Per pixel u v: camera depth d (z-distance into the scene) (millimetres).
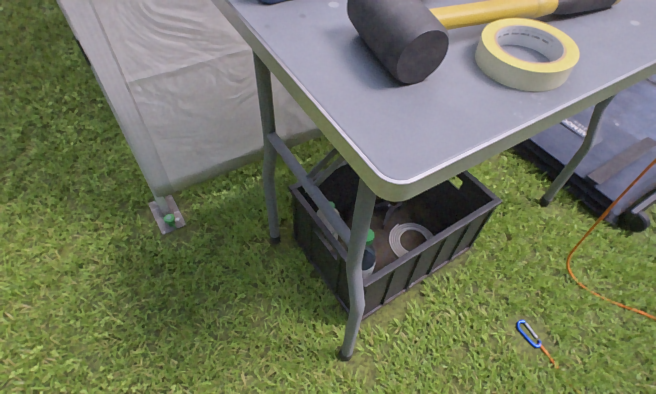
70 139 1259
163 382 876
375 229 1123
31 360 882
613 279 1075
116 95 798
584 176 1199
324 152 1312
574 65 370
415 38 330
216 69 873
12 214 1107
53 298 974
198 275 1010
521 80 367
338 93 359
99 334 929
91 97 1404
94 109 1352
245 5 438
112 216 1120
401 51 336
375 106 351
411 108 352
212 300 987
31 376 873
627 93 1572
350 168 1019
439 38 342
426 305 1012
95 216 1104
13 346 908
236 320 956
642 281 1075
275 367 890
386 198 317
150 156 940
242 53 880
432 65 363
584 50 420
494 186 1241
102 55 734
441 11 385
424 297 1024
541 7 424
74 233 1082
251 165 1255
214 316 952
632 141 1291
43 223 1095
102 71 753
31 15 1668
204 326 941
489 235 1132
